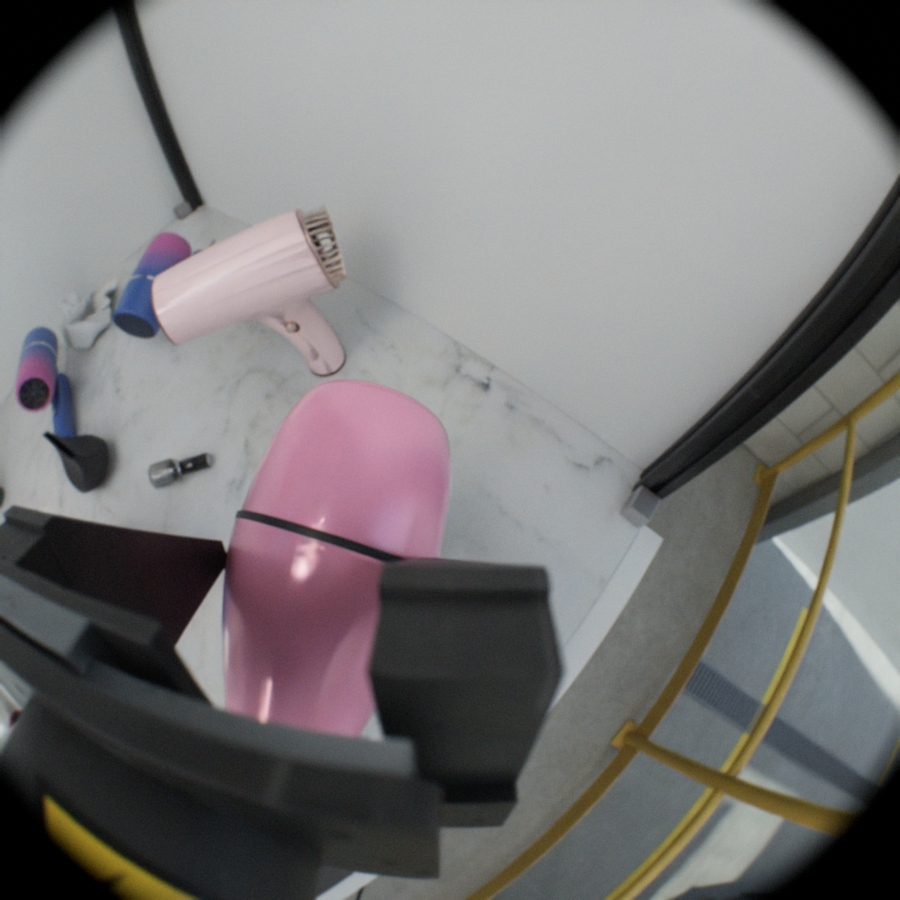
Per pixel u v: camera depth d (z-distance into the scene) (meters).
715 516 1.220
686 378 0.290
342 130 0.304
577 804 0.838
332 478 0.139
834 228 0.120
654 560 1.169
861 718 1.195
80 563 0.071
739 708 1.412
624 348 0.317
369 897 0.701
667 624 1.086
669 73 0.122
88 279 0.535
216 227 0.602
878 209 0.087
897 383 0.583
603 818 1.243
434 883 0.740
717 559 1.161
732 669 1.505
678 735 1.396
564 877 1.097
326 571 0.127
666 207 0.197
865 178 0.083
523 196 0.264
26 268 0.388
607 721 0.974
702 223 0.187
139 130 0.418
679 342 0.271
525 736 0.053
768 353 0.208
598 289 0.289
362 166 0.335
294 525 0.131
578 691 1.018
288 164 0.395
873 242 0.092
